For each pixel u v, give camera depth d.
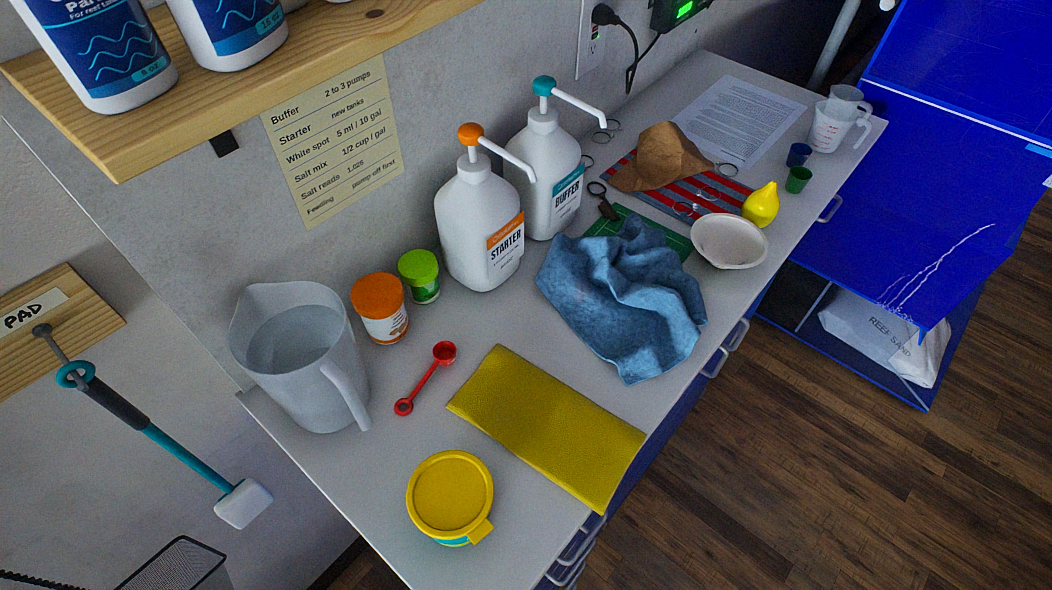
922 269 1.444
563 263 0.892
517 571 0.652
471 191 0.776
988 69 1.103
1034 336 1.941
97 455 0.674
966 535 1.531
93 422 0.645
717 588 1.446
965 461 1.661
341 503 0.699
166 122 0.361
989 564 1.486
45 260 0.514
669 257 0.900
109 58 0.343
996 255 1.303
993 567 1.481
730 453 1.672
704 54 1.377
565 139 0.867
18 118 0.431
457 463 0.648
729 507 1.574
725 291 0.913
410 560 0.658
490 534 0.677
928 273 1.440
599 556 1.493
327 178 0.699
